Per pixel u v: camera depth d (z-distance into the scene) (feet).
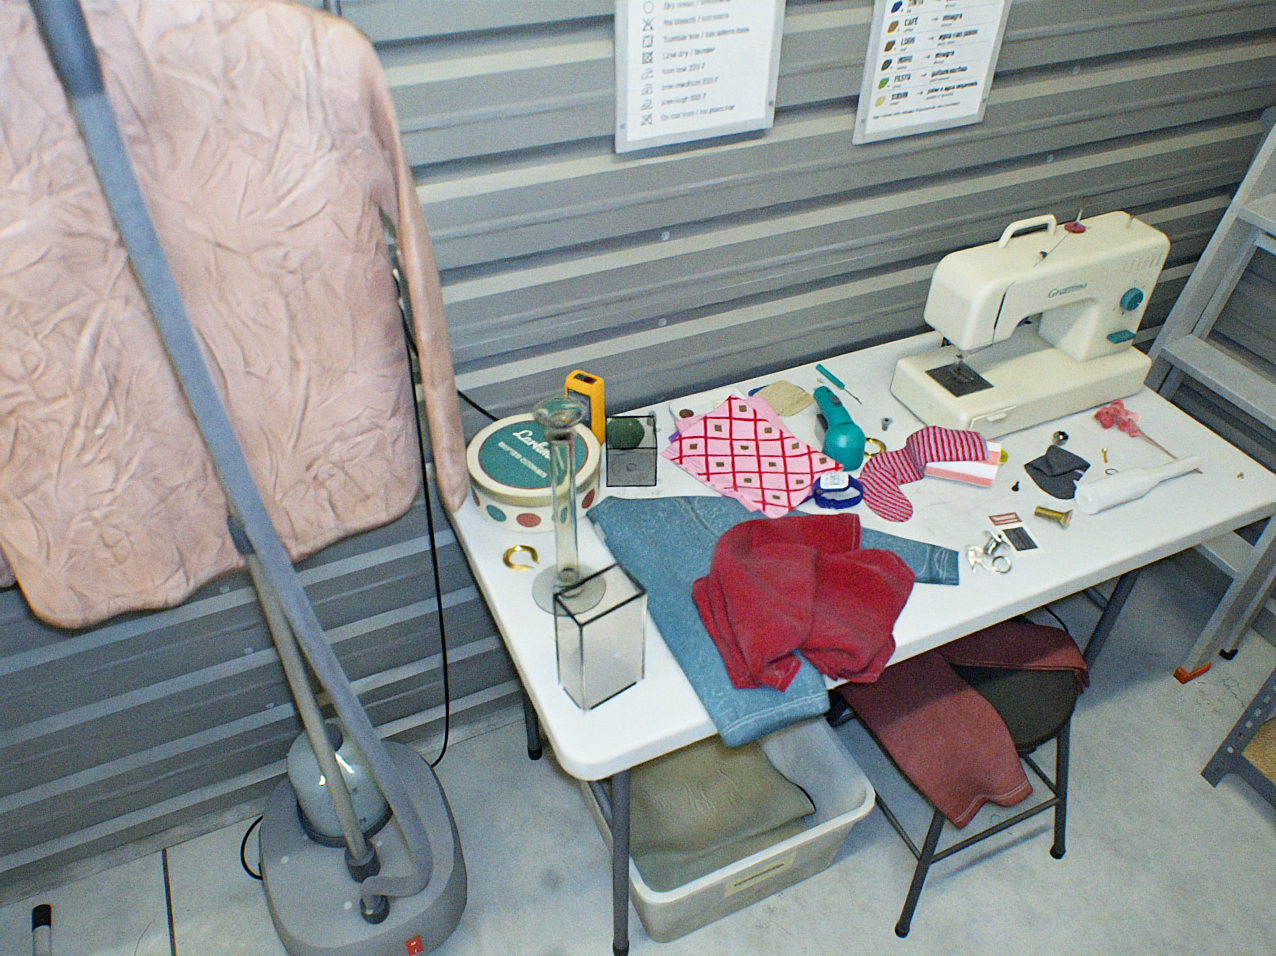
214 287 3.000
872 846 5.991
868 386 5.500
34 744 5.063
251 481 3.061
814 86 4.637
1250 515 4.802
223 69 2.648
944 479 4.894
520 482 4.474
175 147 2.717
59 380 2.942
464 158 4.133
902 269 5.722
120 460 3.173
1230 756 6.140
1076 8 5.009
